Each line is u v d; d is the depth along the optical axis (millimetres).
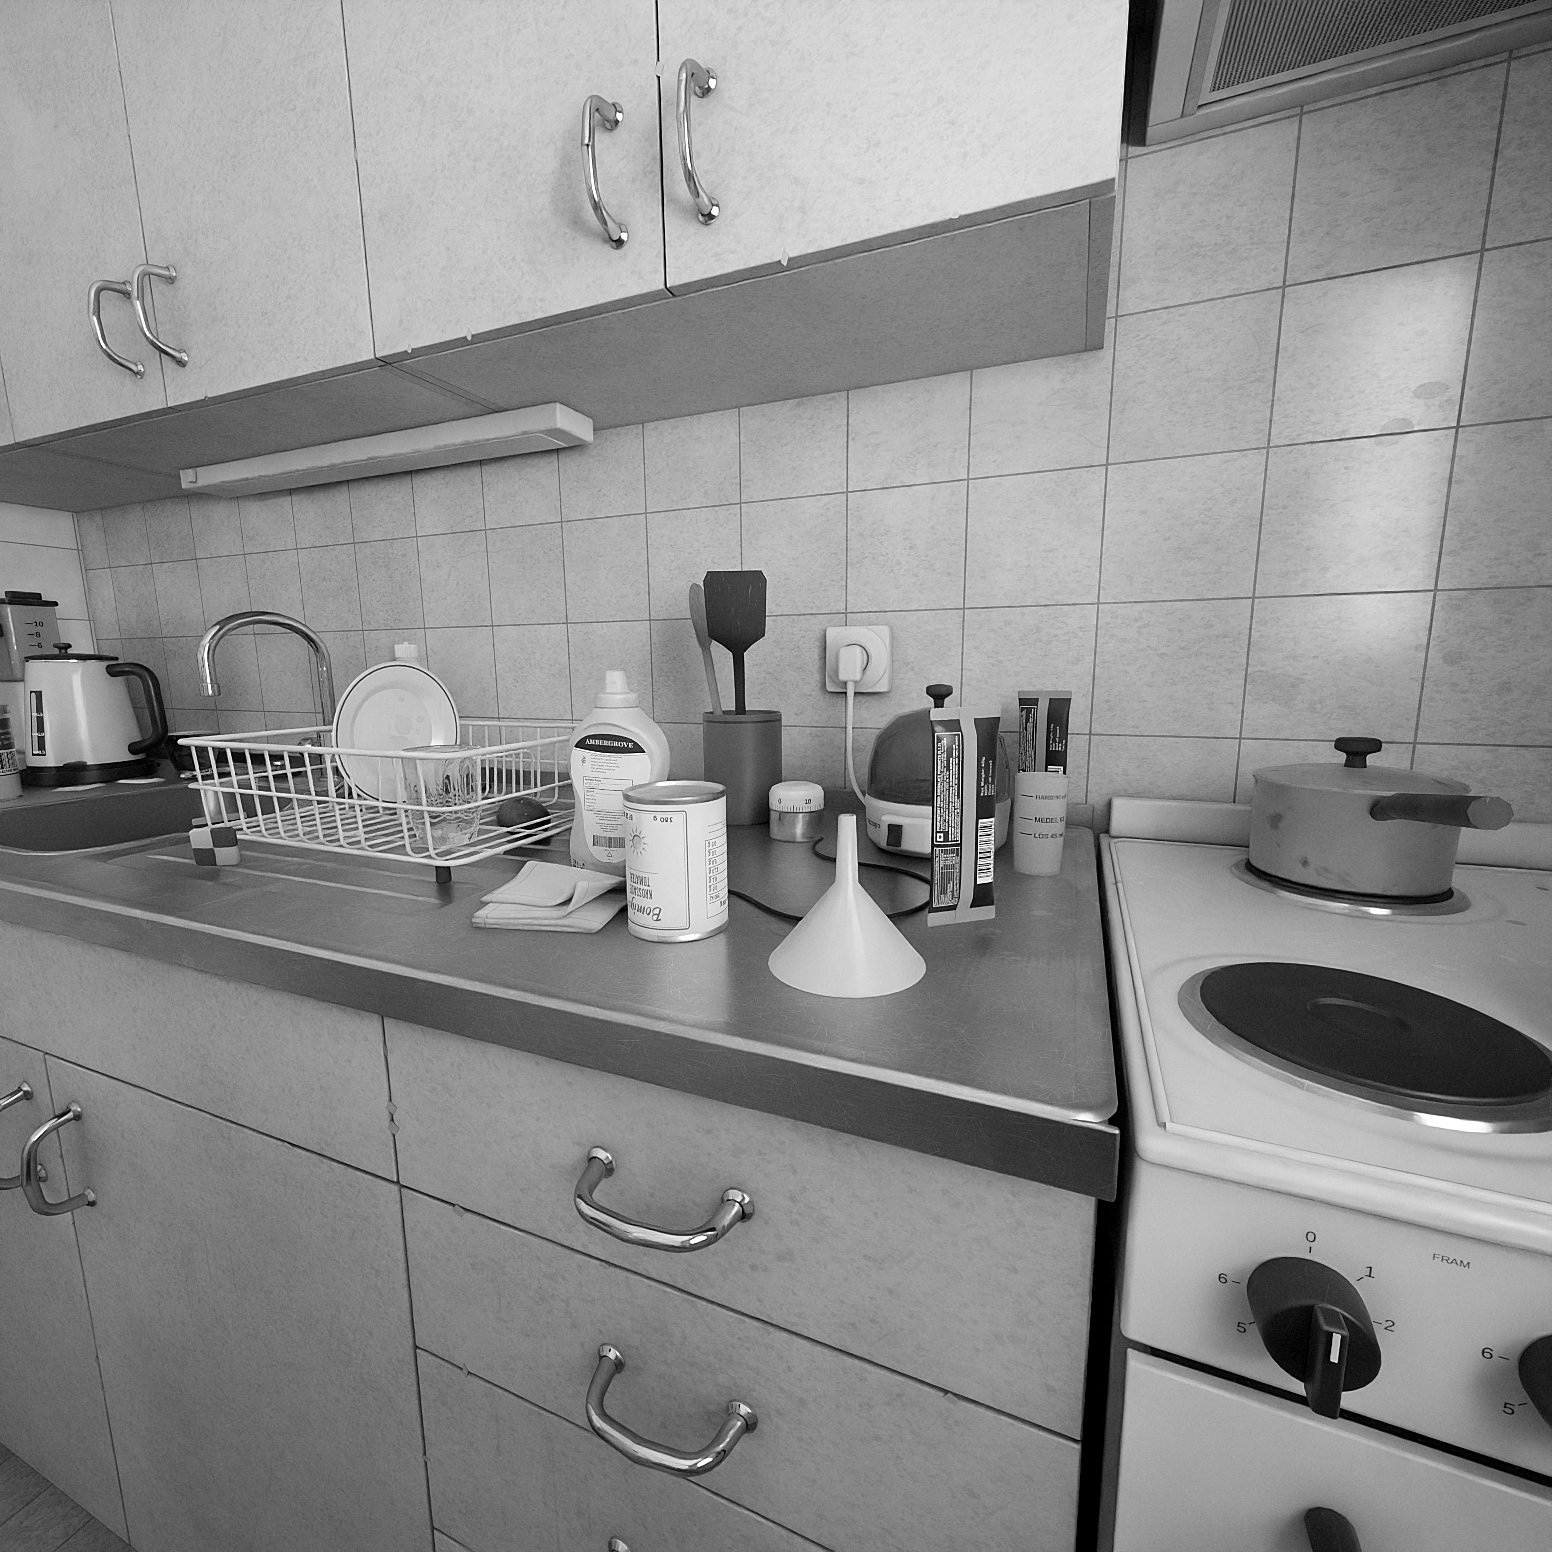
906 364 808
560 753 1141
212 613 1424
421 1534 591
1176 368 751
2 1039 758
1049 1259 347
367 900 625
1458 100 642
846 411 888
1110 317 767
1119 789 832
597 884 550
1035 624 841
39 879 676
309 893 646
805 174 580
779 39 573
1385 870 568
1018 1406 365
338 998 494
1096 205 530
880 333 732
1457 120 644
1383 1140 299
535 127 667
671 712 1050
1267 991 413
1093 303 675
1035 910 567
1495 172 640
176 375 911
